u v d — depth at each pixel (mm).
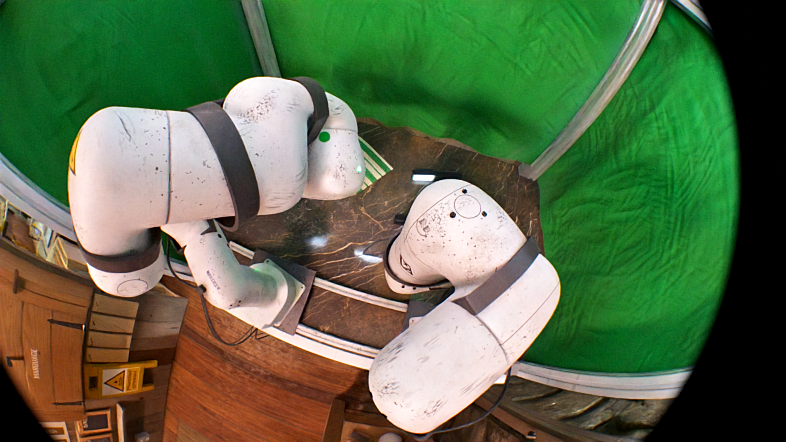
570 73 350
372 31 516
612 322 176
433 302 507
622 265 207
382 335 474
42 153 115
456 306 129
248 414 830
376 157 724
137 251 110
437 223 157
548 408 298
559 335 323
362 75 650
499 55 431
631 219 216
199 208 124
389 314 500
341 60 615
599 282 261
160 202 98
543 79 414
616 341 138
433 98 638
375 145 750
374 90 700
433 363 99
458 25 418
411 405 85
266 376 991
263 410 858
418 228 170
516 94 491
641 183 196
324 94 212
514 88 482
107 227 75
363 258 574
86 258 74
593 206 356
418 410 83
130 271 102
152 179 91
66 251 478
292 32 568
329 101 223
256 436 737
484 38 407
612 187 292
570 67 339
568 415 198
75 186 57
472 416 479
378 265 564
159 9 256
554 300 104
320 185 242
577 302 309
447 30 444
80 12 99
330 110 225
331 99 227
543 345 354
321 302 520
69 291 307
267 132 161
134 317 715
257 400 894
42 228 515
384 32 512
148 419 500
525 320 99
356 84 682
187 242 290
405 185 675
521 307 104
